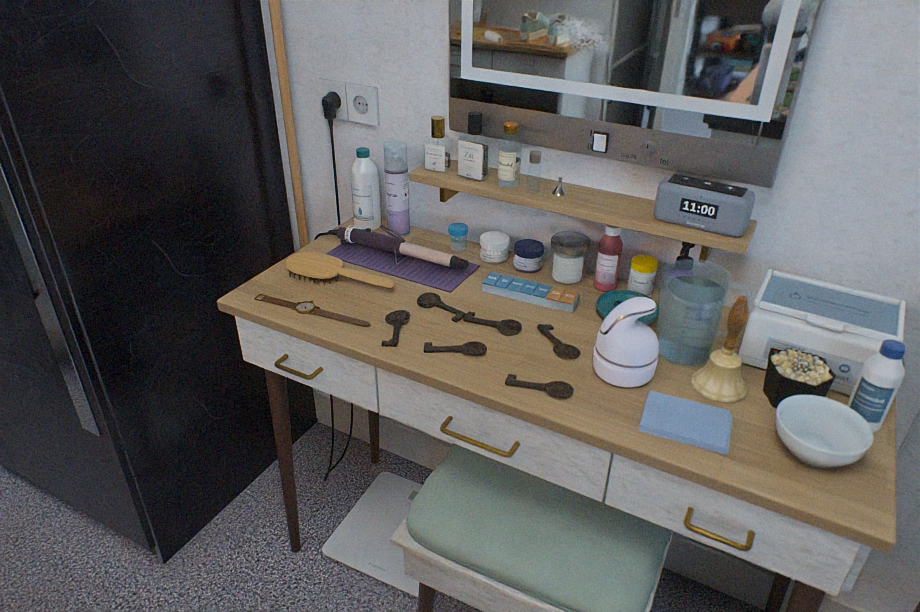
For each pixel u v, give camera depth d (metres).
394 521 1.731
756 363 1.080
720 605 1.566
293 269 1.306
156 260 1.388
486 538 1.147
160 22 1.255
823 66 1.019
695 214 1.119
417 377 1.085
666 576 1.629
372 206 1.475
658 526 1.180
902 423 1.212
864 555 0.872
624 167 1.241
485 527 1.163
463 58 1.254
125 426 1.431
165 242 1.395
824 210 1.111
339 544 1.671
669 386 1.051
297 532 1.641
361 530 1.707
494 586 1.131
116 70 1.204
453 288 1.290
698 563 1.588
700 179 1.134
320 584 1.604
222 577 1.619
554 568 1.099
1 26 1.026
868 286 1.132
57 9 1.090
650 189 1.236
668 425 0.957
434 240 1.467
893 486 0.882
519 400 1.020
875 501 0.861
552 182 1.308
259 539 1.711
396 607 1.555
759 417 0.992
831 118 1.045
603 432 0.963
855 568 0.887
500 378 1.065
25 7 1.048
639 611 1.059
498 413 1.050
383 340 1.141
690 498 0.943
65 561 1.655
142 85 1.256
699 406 0.992
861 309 1.048
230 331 1.634
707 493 0.925
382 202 1.562
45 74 1.099
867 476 0.896
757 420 0.987
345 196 1.609
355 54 1.411
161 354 1.465
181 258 1.443
